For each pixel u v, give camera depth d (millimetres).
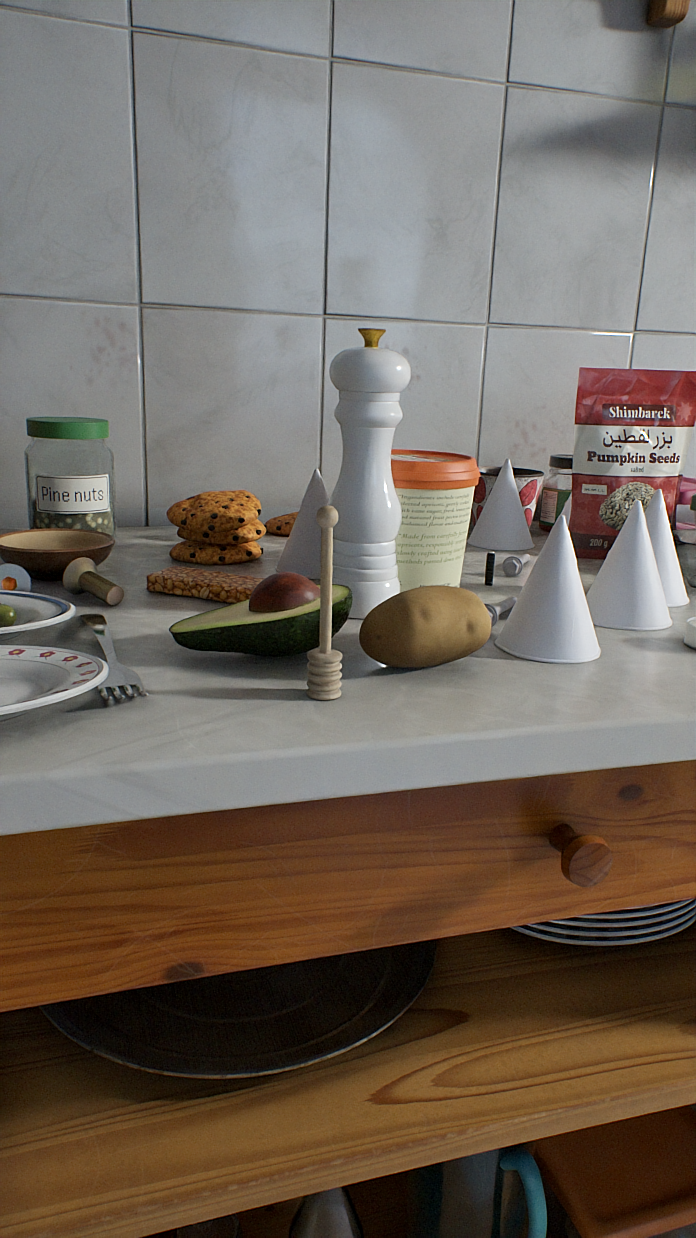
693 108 1095
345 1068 697
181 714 493
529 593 617
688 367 1186
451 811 554
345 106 978
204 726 478
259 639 568
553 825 580
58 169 914
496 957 834
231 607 604
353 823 535
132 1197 588
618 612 691
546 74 1032
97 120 913
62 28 885
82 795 426
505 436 1136
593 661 611
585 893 603
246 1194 602
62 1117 646
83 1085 673
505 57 1014
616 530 937
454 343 1084
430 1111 662
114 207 938
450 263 1056
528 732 492
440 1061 708
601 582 706
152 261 962
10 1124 639
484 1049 722
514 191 1056
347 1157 622
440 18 983
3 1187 593
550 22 1018
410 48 982
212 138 948
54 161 912
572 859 547
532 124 1042
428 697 532
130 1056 699
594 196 1086
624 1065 713
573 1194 918
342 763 463
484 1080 692
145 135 929
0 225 912
